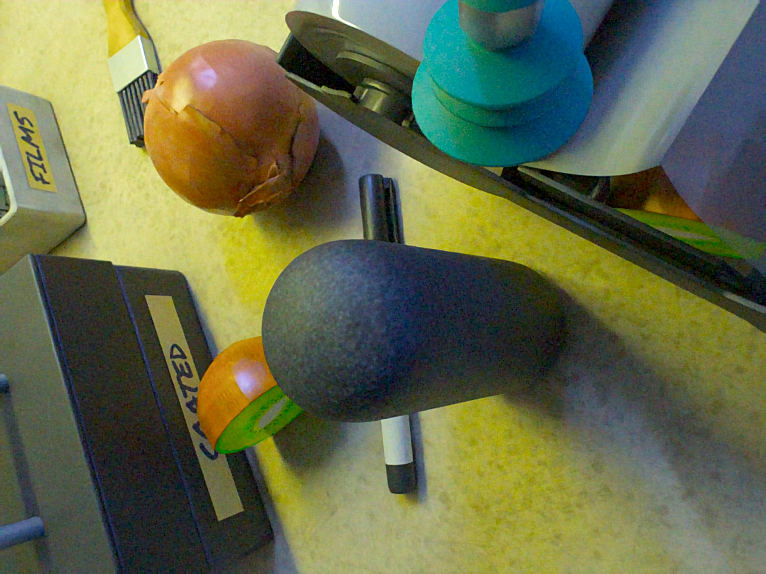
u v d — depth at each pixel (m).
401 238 0.272
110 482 0.236
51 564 0.237
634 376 0.224
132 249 0.352
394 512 0.265
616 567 0.223
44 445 0.243
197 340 0.314
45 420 0.244
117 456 0.244
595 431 0.229
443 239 0.263
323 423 0.285
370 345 0.122
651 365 0.222
